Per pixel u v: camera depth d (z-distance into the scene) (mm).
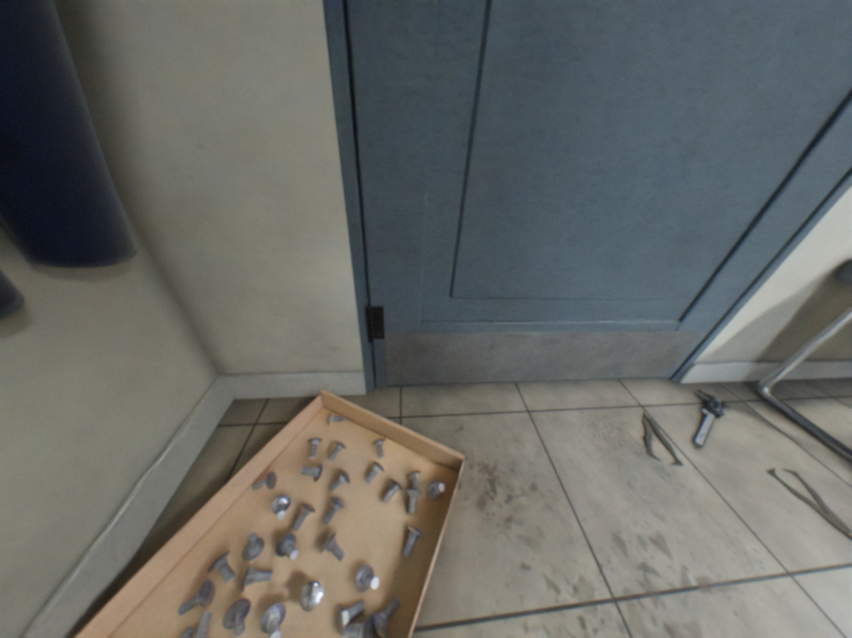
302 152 376
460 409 661
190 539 407
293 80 332
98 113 331
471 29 333
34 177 253
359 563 410
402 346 611
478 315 597
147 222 407
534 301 590
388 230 456
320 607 369
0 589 273
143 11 288
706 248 549
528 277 545
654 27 345
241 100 338
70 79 265
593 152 423
